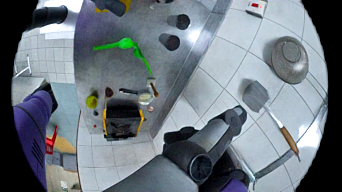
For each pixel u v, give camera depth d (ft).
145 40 1.331
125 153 2.306
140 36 1.256
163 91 2.231
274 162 0.461
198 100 1.681
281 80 0.593
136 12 0.986
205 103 1.553
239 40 1.045
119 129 1.960
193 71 1.743
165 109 2.430
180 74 2.035
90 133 2.034
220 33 1.301
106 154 1.981
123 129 2.025
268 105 0.736
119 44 1.082
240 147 0.955
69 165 5.085
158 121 2.696
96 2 0.283
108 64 1.297
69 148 5.775
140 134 3.080
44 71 1.820
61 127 4.046
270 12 0.500
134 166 2.104
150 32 1.277
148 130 3.155
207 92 1.534
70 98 3.578
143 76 1.748
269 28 0.612
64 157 5.302
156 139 2.881
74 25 1.505
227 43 1.217
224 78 1.287
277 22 0.470
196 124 1.671
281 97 0.592
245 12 0.850
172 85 2.230
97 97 1.544
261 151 0.687
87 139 1.965
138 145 2.717
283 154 0.400
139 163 2.245
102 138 2.286
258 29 0.760
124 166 1.972
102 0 0.281
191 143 0.192
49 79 2.223
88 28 0.802
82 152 1.583
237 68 1.113
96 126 1.918
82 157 1.478
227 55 1.235
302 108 0.312
